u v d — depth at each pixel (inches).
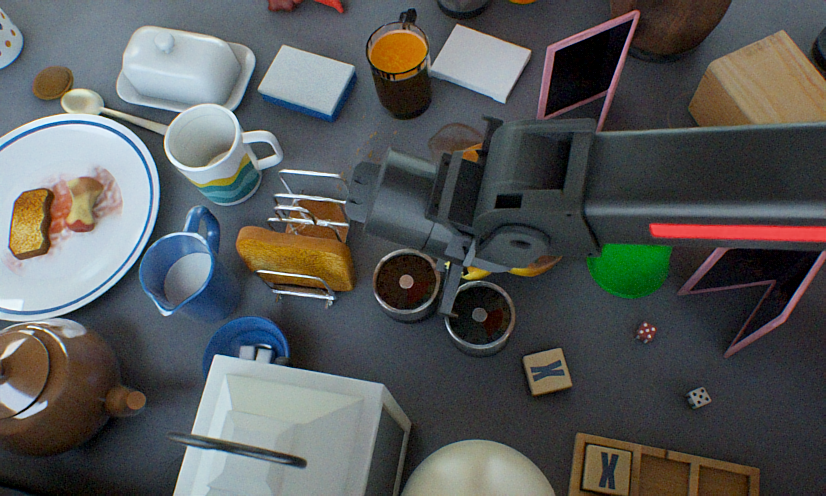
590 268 27.82
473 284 26.55
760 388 25.60
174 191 31.27
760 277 26.25
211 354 26.82
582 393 26.18
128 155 31.44
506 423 26.05
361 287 28.65
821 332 26.13
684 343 26.49
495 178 15.07
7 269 30.33
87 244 30.44
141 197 30.59
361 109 31.88
